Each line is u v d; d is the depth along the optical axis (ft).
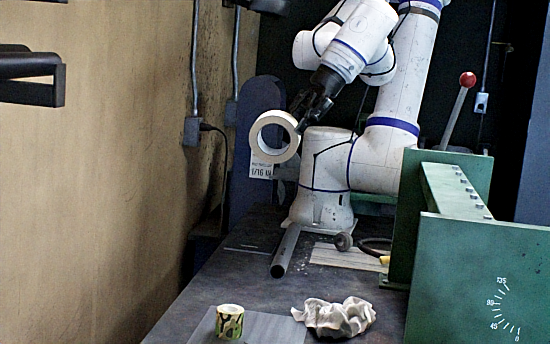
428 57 6.933
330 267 5.832
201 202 9.600
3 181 4.249
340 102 12.542
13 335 4.607
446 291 3.216
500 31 11.916
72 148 5.189
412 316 3.261
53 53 3.627
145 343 4.124
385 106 6.772
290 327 4.530
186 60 8.011
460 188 4.348
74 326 5.623
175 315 4.568
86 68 5.272
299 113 5.571
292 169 8.879
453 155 5.261
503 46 11.951
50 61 3.533
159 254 7.831
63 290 5.325
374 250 6.413
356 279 5.589
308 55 5.898
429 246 3.191
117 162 6.165
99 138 5.752
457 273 3.193
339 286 5.392
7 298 4.468
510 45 11.594
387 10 5.342
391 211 10.761
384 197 9.946
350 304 4.535
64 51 4.869
